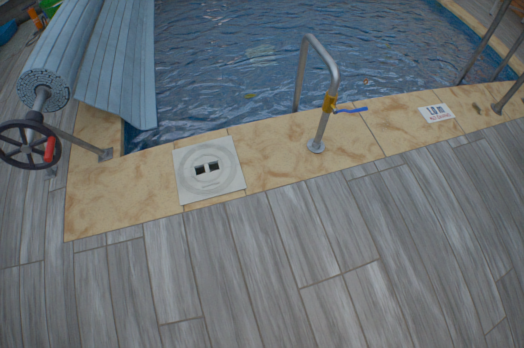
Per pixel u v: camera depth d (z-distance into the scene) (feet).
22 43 5.273
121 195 2.919
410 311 2.245
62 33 2.676
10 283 2.316
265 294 2.400
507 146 3.266
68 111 3.662
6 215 2.764
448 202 2.818
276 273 2.498
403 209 2.794
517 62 4.738
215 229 2.724
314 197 2.889
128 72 3.956
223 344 2.169
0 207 2.821
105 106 3.176
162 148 3.234
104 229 2.712
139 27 5.075
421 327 2.152
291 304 2.349
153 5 5.936
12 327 2.051
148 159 3.158
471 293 2.260
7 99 4.023
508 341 1.895
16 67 4.634
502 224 2.630
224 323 2.267
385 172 3.034
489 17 6.137
